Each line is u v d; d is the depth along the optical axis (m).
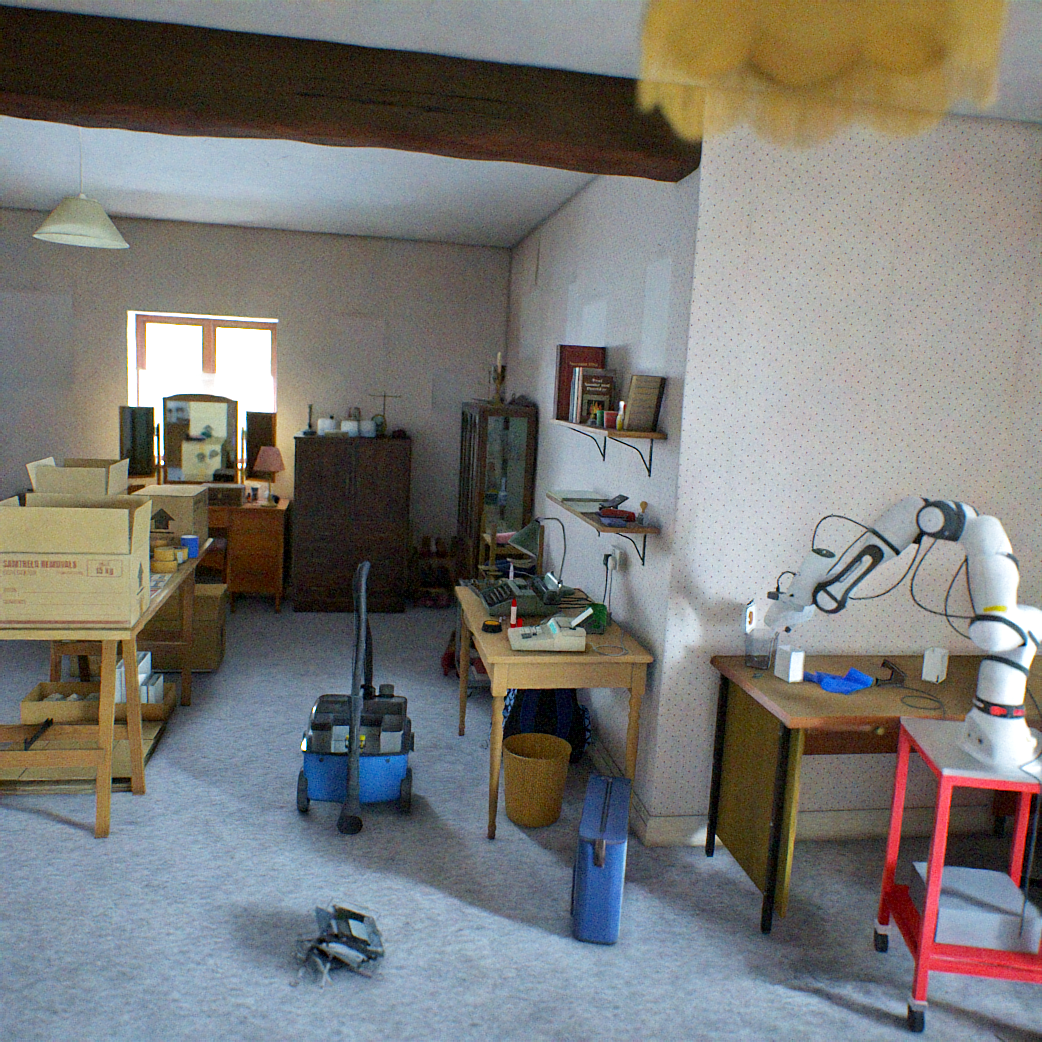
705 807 3.377
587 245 4.500
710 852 3.298
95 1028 2.293
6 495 6.383
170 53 2.697
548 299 5.396
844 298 3.171
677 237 3.223
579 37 2.626
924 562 3.380
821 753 3.358
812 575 2.817
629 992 2.538
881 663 3.290
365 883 3.014
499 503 6.996
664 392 3.318
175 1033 2.291
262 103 2.757
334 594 6.396
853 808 3.487
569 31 2.586
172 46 2.693
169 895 2.887
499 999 2.481
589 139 2.953
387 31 2.657
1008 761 2.364
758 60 1.238
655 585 3.362
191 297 6.396
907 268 3.194
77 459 4.631
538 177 4.417
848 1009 2.515
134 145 4.200
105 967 2.527
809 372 3.190
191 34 2.693
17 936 2.642
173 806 3.473
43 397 6.328
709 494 3.194
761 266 3.102
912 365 3.253
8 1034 2.258
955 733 2.586
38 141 4.221
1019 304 3.289
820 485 3.261
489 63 2.860
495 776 3.308
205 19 2.639
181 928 2.721
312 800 3.581
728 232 3.065
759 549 3.258
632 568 3.644
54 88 2.655
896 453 3.294
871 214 3.142
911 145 3.129
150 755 3.887
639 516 3.353
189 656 4.528
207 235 6.353
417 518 6.906
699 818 3.369
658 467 3.362
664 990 2.554
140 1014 2.351
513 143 2.933
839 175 3.101
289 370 6.583
